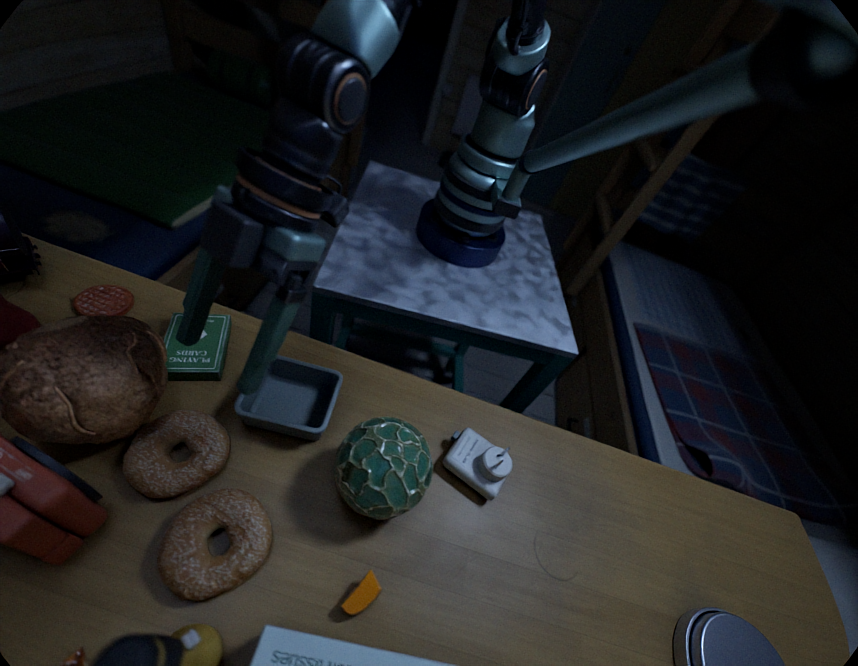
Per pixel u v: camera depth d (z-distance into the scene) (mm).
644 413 1103
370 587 324
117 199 1031
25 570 286
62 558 290
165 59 1726
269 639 257
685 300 1644
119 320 337
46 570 290
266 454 394
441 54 5646
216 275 305
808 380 1482
